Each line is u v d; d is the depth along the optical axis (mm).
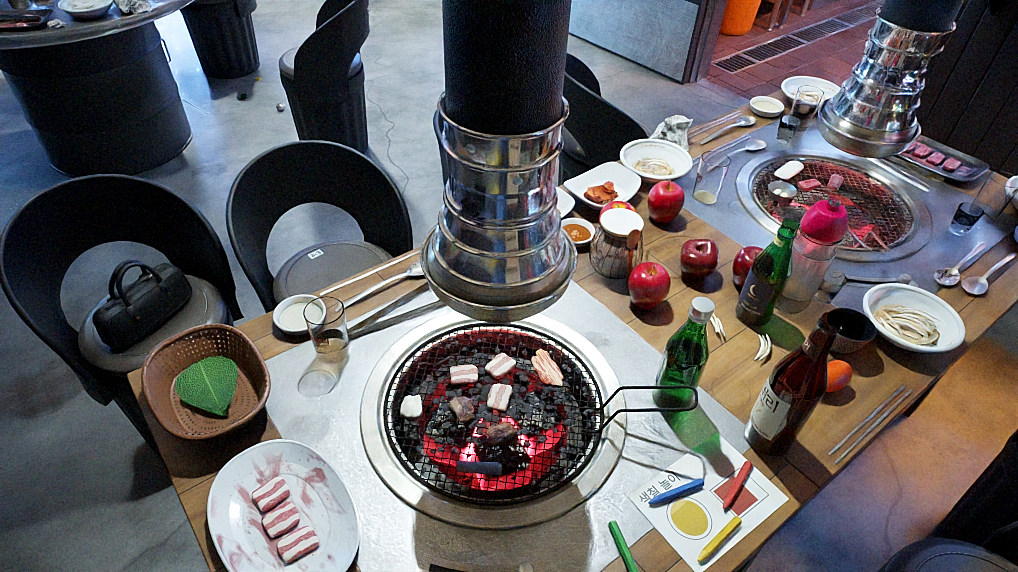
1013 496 1422
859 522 1692
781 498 924
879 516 1706
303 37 3765
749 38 3974
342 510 876
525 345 1115
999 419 1947
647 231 1361
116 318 1426
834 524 1685
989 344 2170
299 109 2645
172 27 3806
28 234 1437
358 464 942
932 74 2542
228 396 982
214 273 1687
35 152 2812
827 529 1675
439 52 3679
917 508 1726
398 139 2987
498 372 1056
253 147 2898
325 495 896
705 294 1227
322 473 913
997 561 1188
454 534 871
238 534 852
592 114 1994
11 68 2373
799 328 1170
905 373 1102
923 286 1264
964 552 1197
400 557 846
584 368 1088
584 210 1407
